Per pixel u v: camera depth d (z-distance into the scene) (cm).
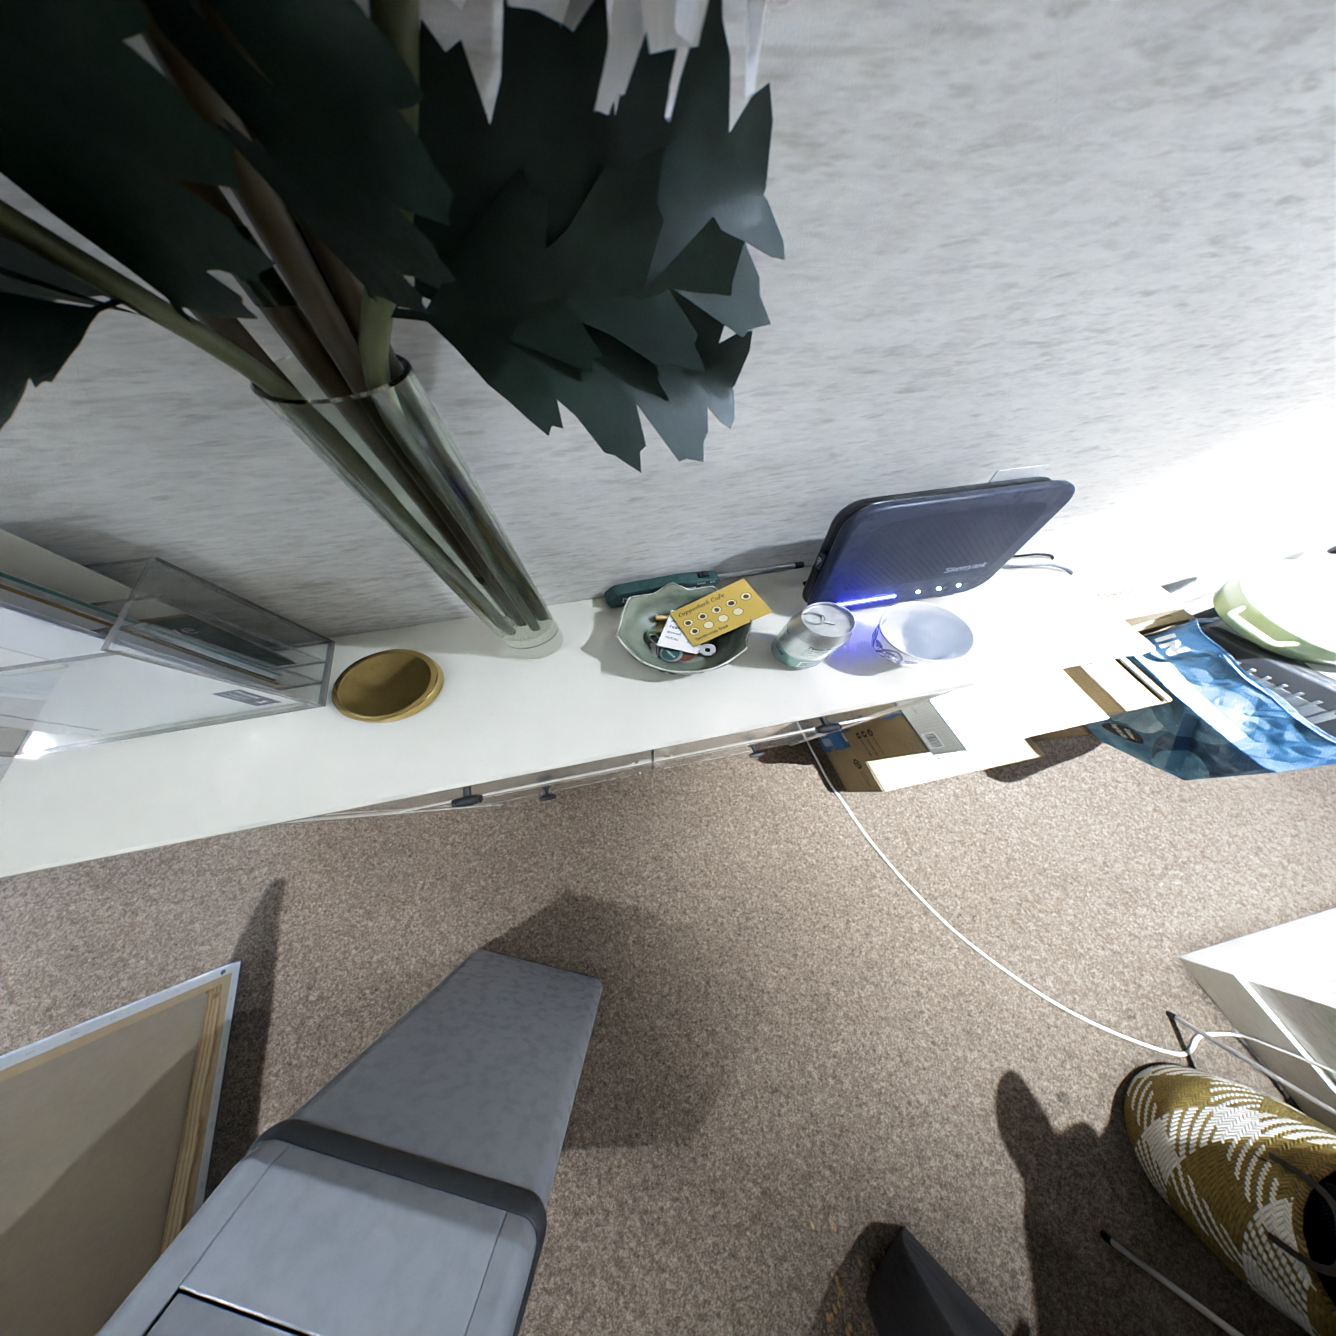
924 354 23.7
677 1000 96.7
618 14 7.1
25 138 7.5
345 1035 92.7
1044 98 14.8
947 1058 91.7
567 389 13.6
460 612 40.8
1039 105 14.9
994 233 18.5
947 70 13.7
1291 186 19.1
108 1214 69.7
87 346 16.0
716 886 109.8
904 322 21.6
